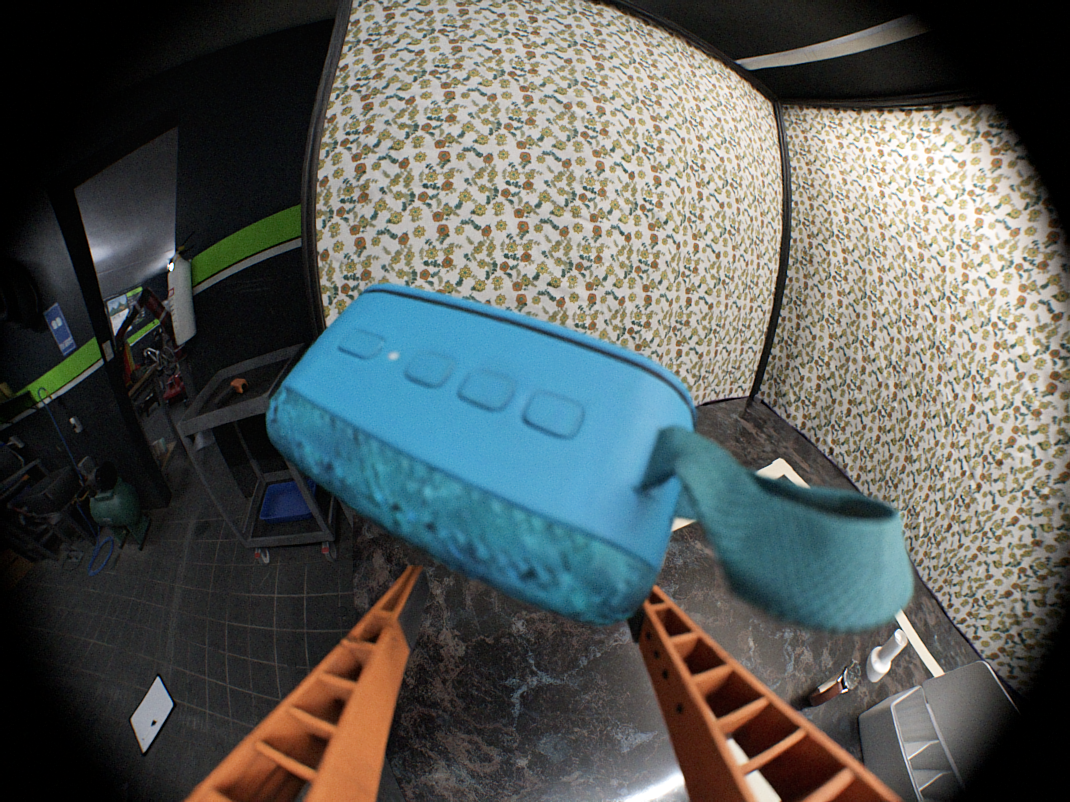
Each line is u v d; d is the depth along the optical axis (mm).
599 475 50
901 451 361
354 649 51
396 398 56
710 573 413
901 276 257
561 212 450
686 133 390
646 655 62
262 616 806
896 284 284
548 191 426
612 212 468
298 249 871
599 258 511
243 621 741
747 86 278
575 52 244
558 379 59
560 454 52
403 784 149
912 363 299
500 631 354
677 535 478
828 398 608
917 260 185
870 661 158
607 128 366
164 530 871
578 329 577
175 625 472
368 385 58
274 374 919
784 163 434
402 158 320
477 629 354
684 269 583
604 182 431
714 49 192
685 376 740
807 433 698
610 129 369
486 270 475
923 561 226
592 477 50
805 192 444
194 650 450
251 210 657
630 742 220
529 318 67
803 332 646
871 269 349
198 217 488
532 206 437
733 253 578
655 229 507
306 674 678
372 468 51
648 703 263
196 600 675
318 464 53
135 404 761
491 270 478
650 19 156
